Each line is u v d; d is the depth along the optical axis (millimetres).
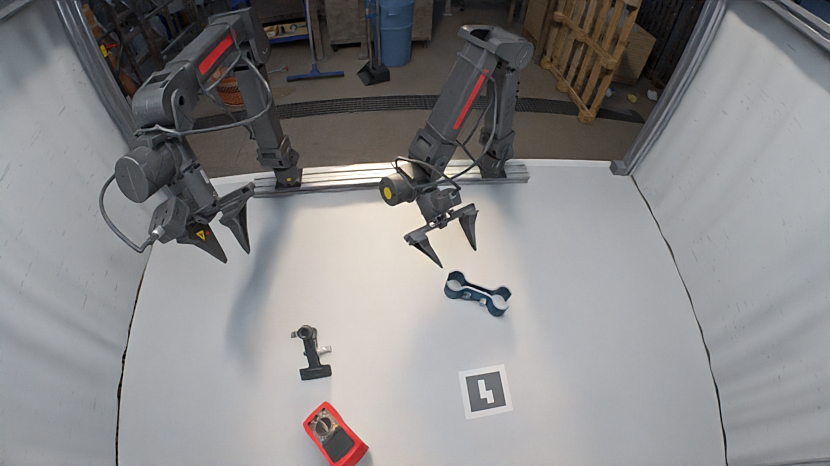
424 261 718
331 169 829
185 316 626
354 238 749
